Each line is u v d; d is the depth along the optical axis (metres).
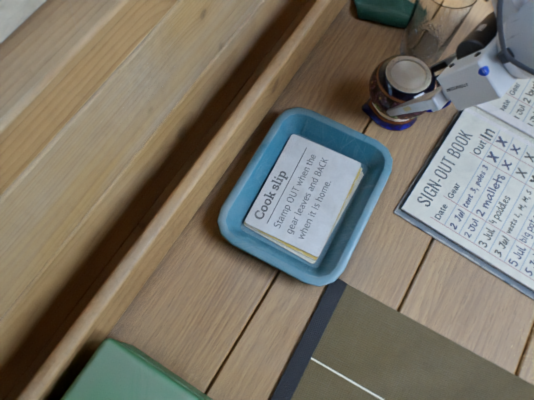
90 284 0.643
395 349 0.525
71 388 0.429
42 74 0.278
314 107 0.652
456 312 0.545
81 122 0.442
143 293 0.545
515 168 0.609
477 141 0.623
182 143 0.679
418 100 0.518
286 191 0.590
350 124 0.643
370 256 0.570
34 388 0.439
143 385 0.430
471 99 0.465
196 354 0.520
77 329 0.461
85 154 0.475
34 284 0.513
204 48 0.590
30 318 0.544
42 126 0.294
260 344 0.526
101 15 0.297
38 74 0.278
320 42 0.697
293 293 0.550
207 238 0.574
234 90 0.758
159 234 0.505
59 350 0.453
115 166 0.541
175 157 0.682
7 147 0.277
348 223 0.570
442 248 0.576
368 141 0.598
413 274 0.564
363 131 0.650
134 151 0.563
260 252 0.537
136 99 0.508
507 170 0.607
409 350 0.525
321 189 0.592
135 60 0.469
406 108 0.540
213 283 0.552
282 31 0.820
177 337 0.527
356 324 0.534
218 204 0.591
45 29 0.292
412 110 0.534
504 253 0.565
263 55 0.796
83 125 0.447
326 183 0.596
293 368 0.513
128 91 0.486
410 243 0.577
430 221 0.580
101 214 0.569
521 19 0.412
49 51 0.285
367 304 0.544
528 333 0.539
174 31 0.506
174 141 0.651
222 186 0.601
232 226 0.561
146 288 0.548
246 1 0.629
